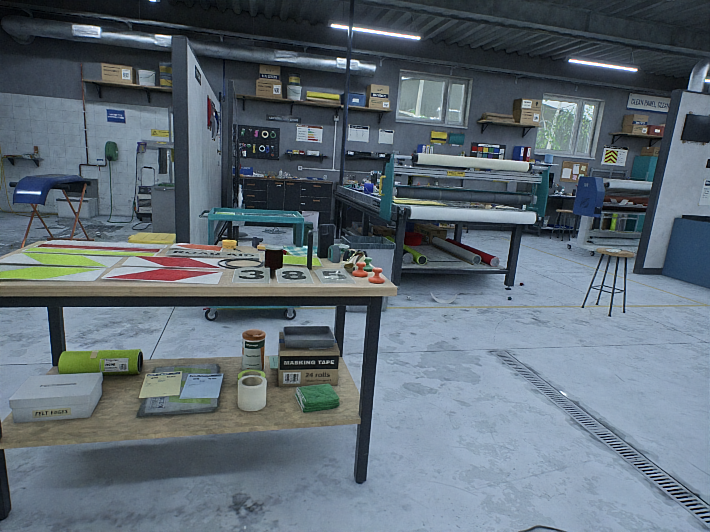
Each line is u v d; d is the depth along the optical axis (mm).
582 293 5172
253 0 7295
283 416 1739
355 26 7010
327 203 8543
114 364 1911
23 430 1542
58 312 1948
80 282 1401
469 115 9481
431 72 9083
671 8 6370
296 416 1746
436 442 2152
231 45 7593
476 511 1733
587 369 3107
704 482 2003
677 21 6855
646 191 8096
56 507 1607
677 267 6346
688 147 6169
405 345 3293
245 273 1621
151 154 8270
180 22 7874
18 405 1563
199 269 1659
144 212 7957
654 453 2192
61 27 6975
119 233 6719
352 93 8505
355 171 9194
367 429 1777
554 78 9430
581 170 10400
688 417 2558
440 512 1715
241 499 1707
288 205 8384
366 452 1802
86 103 7843
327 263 1908
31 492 1667
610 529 1692
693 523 1753
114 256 1761
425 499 1777
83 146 7989
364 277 1718
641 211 8140
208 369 2038
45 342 2914
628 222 10793
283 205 8363
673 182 6252
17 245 5498
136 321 3376
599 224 10884
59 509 1599
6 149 7735
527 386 2792
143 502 1659
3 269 1445
